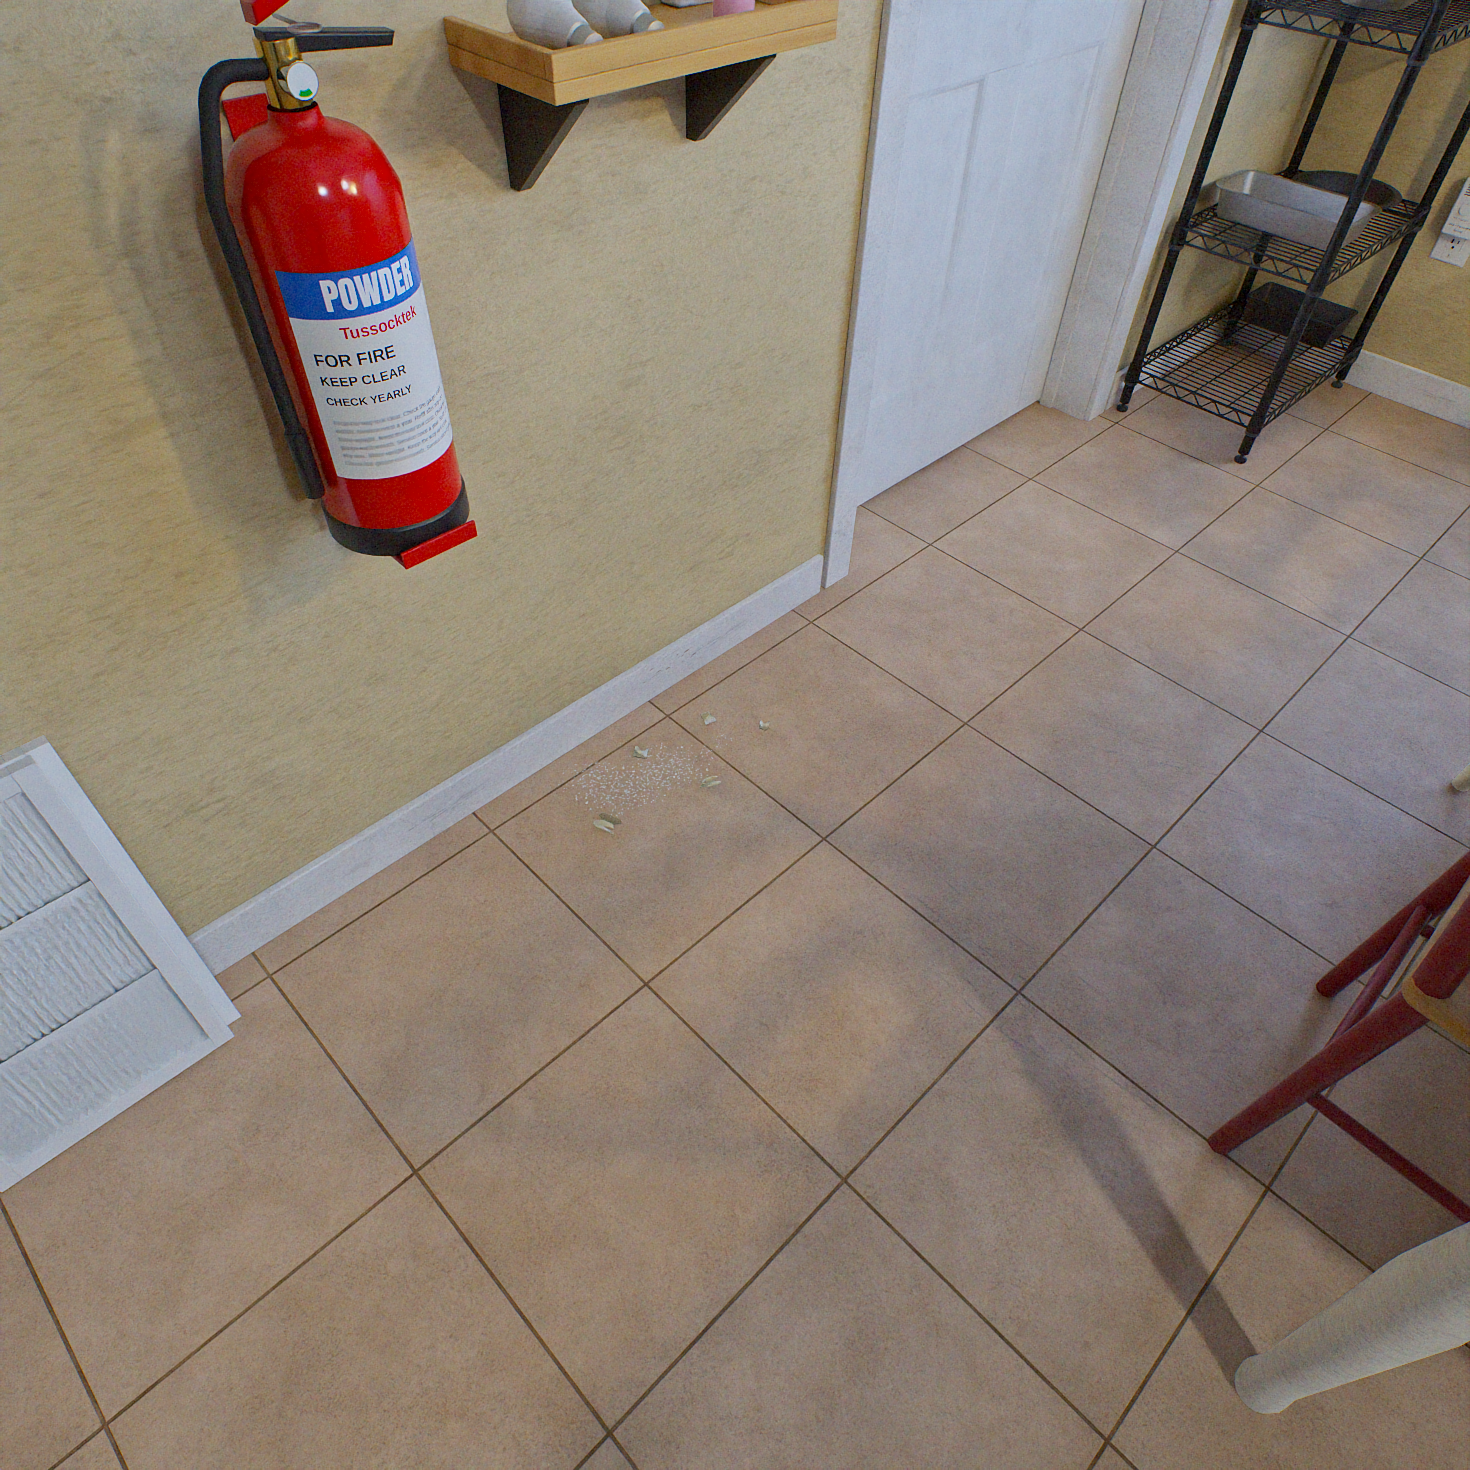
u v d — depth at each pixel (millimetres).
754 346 1521
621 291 1288
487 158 1067
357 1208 1213
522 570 1432
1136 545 2173
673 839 1603
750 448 1648
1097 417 2540
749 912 1513
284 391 932
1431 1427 1090
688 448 1541
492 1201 1223
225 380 1000
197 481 1035
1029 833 1630
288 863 1418
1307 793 1704
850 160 1452
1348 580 2109
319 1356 1108
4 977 1121
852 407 1763
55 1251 1172
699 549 1698
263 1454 1047
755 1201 1231
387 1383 1092
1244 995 1441
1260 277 2731
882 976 1446
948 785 1695
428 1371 1101
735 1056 1357
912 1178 1255
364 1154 1257
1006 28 1720
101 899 1153
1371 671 1918
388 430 969
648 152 1204
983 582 2072
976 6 1640
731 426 1584
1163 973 1461
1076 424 2514
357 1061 1339
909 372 2093
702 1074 1339
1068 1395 1102
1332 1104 1118
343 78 929
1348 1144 1298
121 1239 1183
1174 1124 1310
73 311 878
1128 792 1695
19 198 810
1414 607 2054
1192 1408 1096
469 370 1192
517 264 1161
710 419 1540
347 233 841
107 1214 1201
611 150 1167
